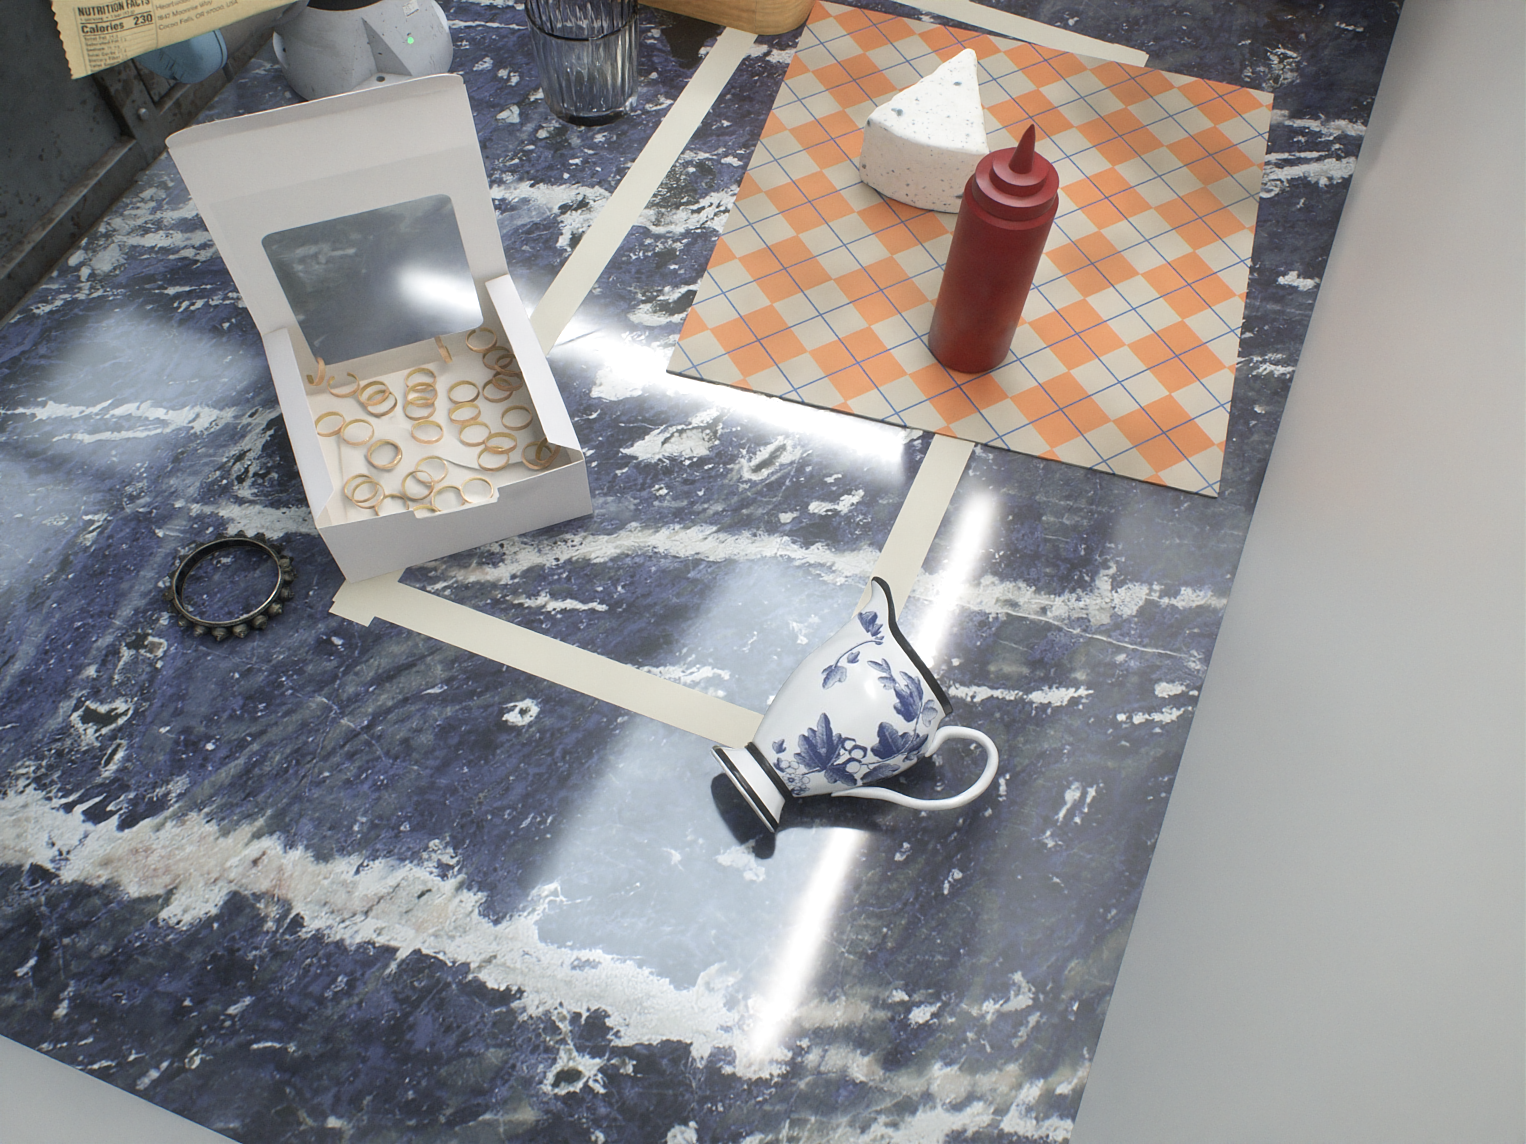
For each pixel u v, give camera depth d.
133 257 0.923
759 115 1.018
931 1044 0.693
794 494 0.853
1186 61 1.069
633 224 0.958
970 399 0.892
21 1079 0.535
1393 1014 0.367
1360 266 0.841
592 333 0.909
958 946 0.718
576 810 0.745
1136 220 0.978
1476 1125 0.303
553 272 0.933
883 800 0.756
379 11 0.949
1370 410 0.666
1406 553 0.518
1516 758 0.356
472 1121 0.665
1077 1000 0.707
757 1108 0.674
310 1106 0.665
